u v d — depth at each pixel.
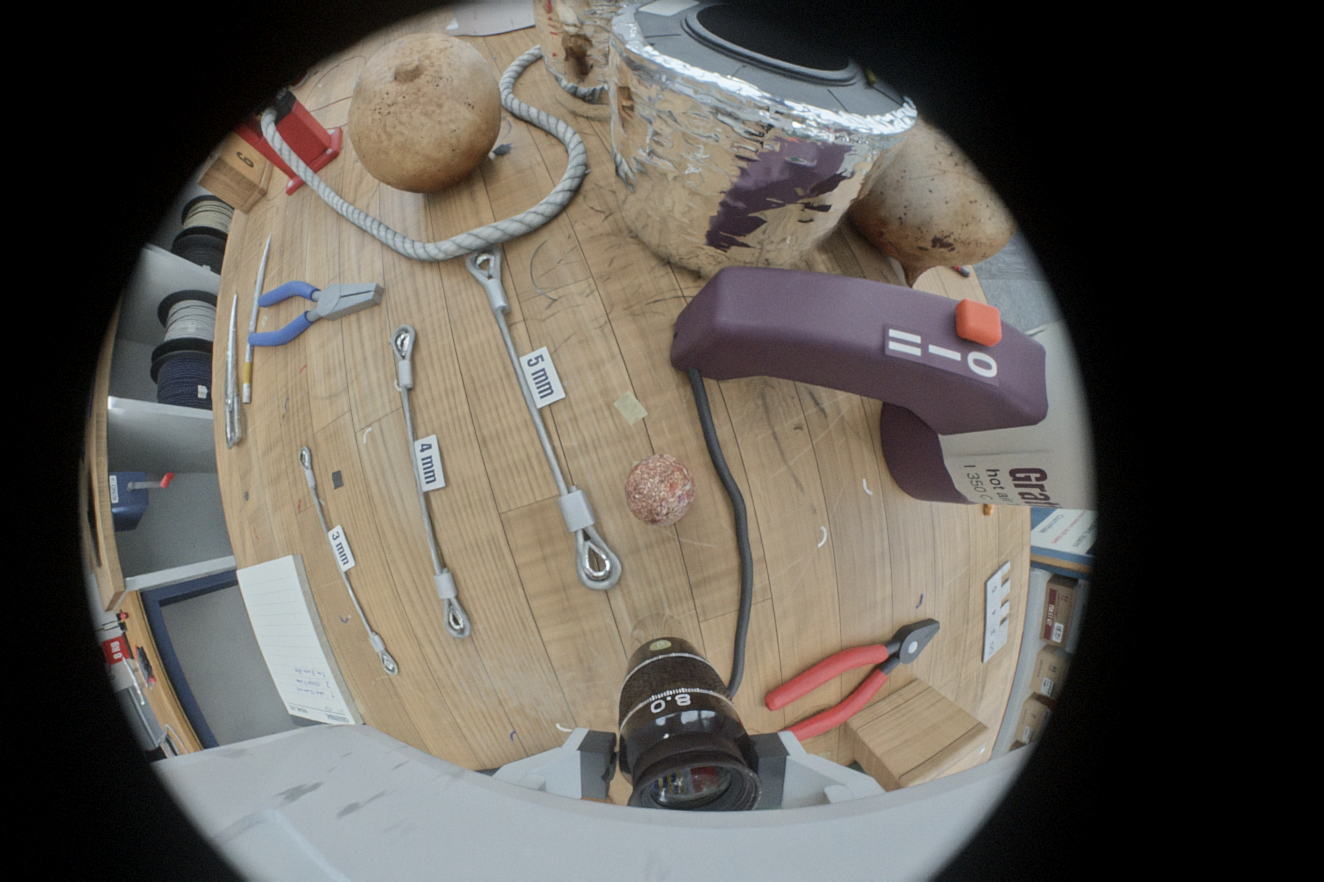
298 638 0.179
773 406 0.141
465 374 0.157
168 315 0.627
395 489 0.167
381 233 0.145
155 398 0.728
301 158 0.141
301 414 0.174
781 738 0.069
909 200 0.068
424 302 0.157
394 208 0.155
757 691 0.152
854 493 0.138
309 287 0.155
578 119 0.135
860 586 0.141
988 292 0.718
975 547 0.127
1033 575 0.380
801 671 0.148
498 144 0.143
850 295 0.071
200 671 0.741
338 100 0.151
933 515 0.131
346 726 0.060
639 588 0.155
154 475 0.726
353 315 0.163
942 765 0.078
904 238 0.084
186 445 0.754
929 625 0.128
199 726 0.450
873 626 0.141
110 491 0.337
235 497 0.191
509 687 0.169
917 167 0.055
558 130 0.129
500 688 0.169
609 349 0.148
